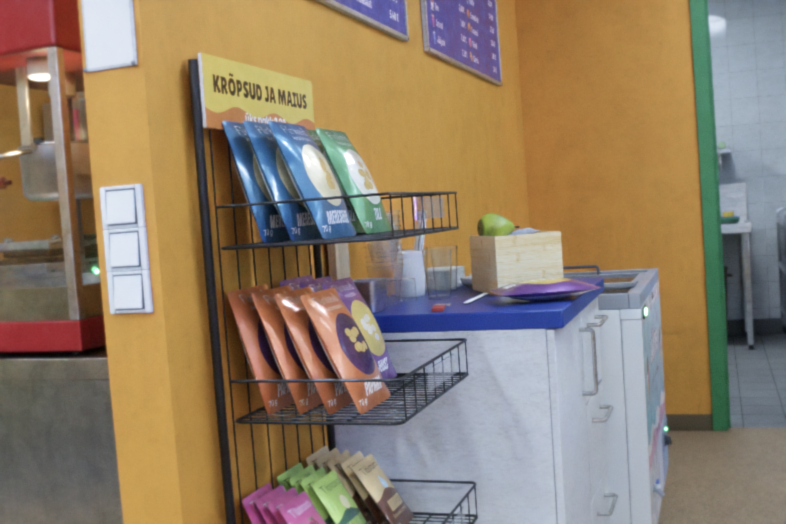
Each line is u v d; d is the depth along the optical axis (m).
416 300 2.376
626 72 4.342
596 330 2.612
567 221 4.486
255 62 1.891
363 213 1.834
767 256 6.987
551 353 1.967
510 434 2.008
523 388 1.991
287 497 1.750
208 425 1.651
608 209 4.418
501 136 4.048
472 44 3.581
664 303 4.365
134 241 1.532
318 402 1.739
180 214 1.600
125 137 1.536
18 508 1.805
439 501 2.073
